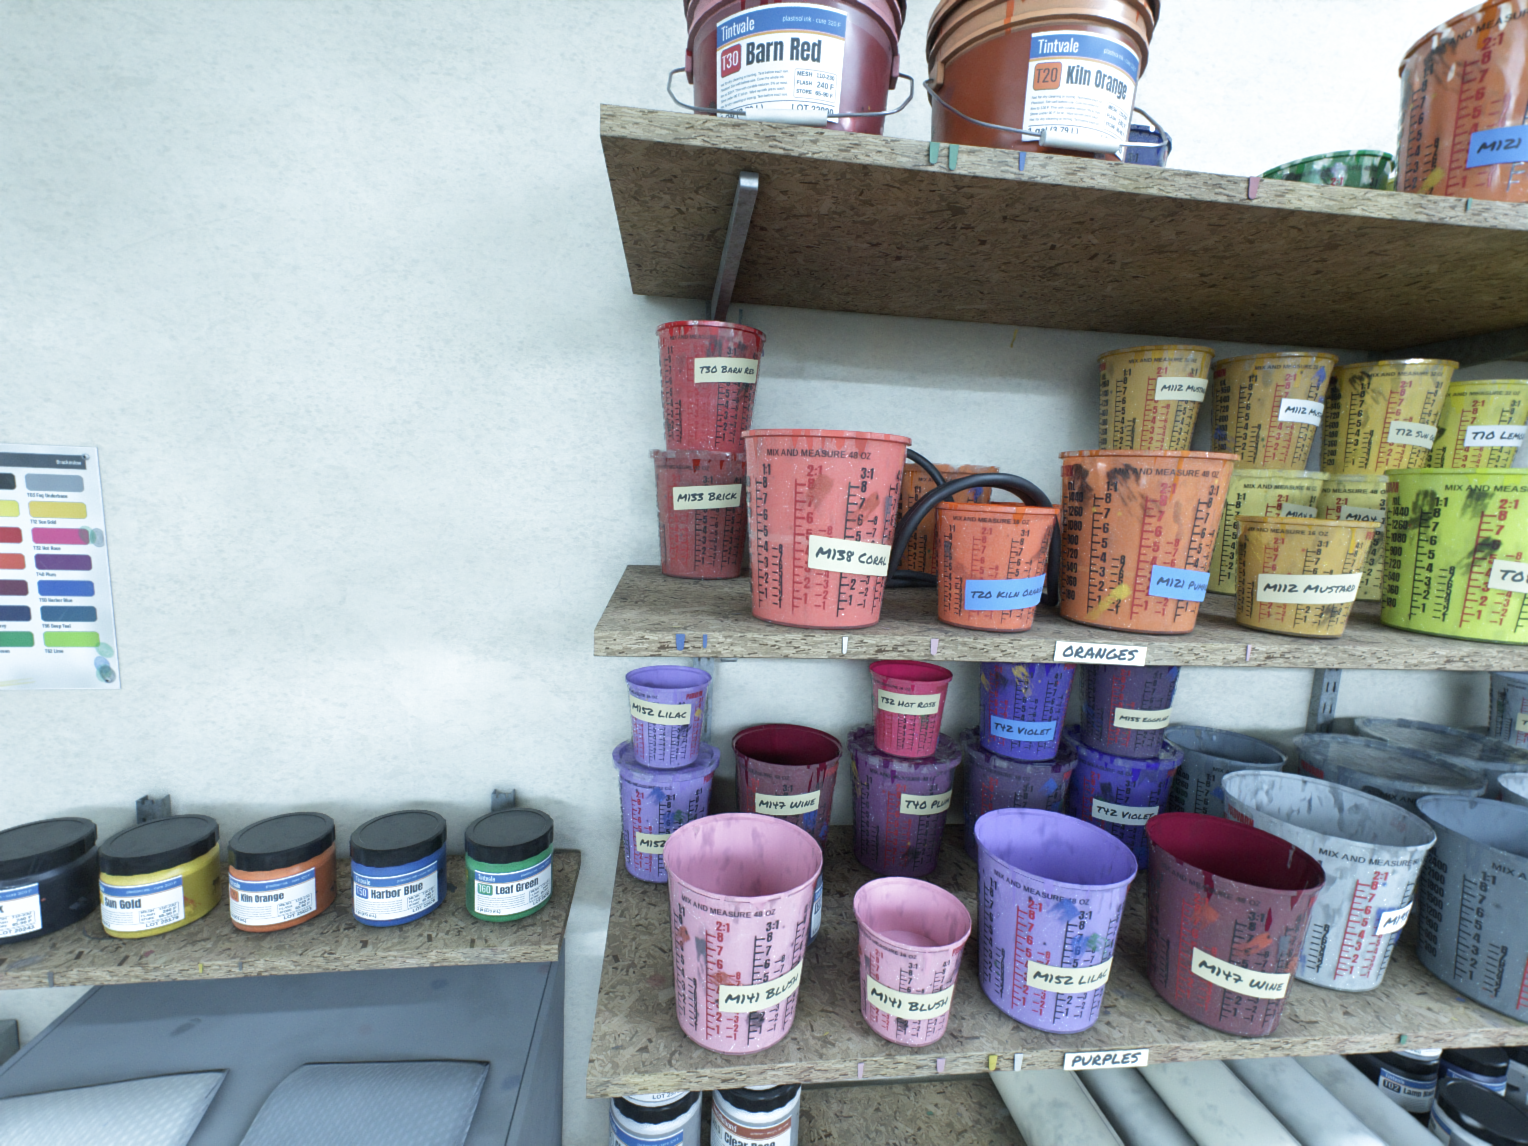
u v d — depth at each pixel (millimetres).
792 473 501
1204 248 589
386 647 855
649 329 841
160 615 819
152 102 747
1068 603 611
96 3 729
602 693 897
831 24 550
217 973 688
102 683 820
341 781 872
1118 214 527
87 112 741
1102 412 835
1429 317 775
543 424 841
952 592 556
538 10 779
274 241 778
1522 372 997
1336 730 1045
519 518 853
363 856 731
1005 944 609
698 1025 565
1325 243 568
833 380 877
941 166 471
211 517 810
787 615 524
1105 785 856
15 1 721
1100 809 864
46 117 737
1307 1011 647
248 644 835
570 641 883
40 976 667
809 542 504
